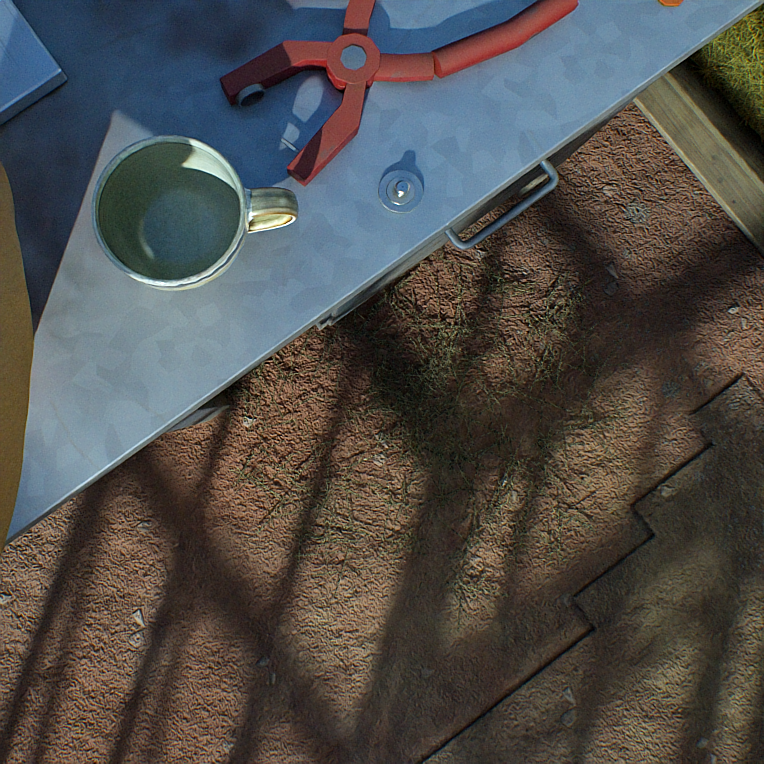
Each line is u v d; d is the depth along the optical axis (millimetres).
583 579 1303
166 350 487
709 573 1292
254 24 519
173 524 1328
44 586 1317
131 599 1311
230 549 1320
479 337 1366
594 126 975
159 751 1275
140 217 482
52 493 475
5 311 335
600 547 1310
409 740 1270
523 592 1301
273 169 503
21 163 507
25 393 337
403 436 1333
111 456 478
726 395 1337
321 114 508
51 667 1297
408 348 1366
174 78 514
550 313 1362
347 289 491
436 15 517
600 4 516
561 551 1310
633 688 1266
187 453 1346
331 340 1362
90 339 489
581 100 506
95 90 514
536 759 1255
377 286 1029
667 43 511
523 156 502
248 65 495
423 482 1331
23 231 500
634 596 1290
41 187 504
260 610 1305
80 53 518
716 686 1266
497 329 1359
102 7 522
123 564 1320
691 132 1393
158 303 492
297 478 1336
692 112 1399
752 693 1263
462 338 1357
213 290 492
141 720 1282
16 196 504
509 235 1393
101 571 1319
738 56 1168
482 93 508
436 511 1324
